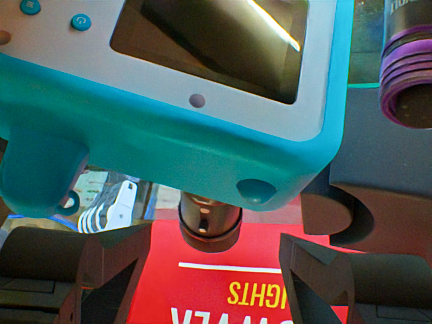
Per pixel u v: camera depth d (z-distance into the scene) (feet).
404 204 0.789
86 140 0.542
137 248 0.577
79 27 0.518
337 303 0.439
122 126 0.501
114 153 0.555
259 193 0.541
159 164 0.556
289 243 0.589
